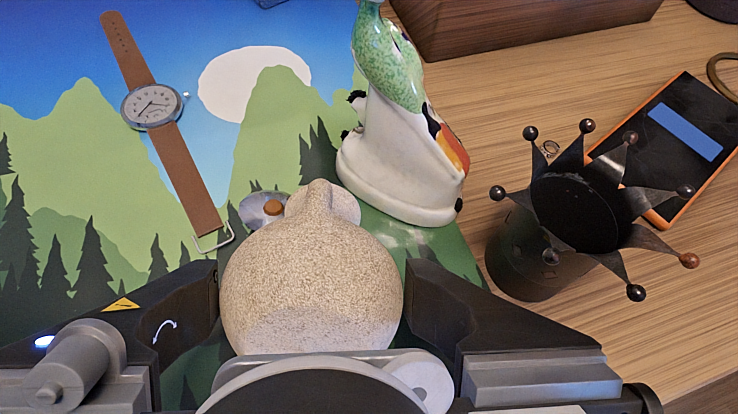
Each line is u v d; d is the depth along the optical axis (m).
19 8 0.348
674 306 0.272
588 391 0.114
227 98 0.320
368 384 0.083
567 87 0.363
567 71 0.373
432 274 0.178
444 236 0.280
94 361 0.097
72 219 0.261
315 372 0.083
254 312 0.164
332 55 0.354
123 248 0.255
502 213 0.295
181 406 0.217
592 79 0.372
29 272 0.243
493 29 0.354
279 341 0.169
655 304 0.271
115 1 0.362
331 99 0.327
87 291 0.241
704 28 0.426
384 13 0.389
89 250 0.253
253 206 0.268
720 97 0.361
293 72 0.336
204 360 0.229
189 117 0.308
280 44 0.351
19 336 0.226
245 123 0.309
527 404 0.112
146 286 0.154
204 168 0.288
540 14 0.358
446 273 0.180
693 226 0.304
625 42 0.402
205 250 0.260
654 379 0.248
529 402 0.112
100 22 0.344
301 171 0.295
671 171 0.315
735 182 0.329
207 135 0.301
